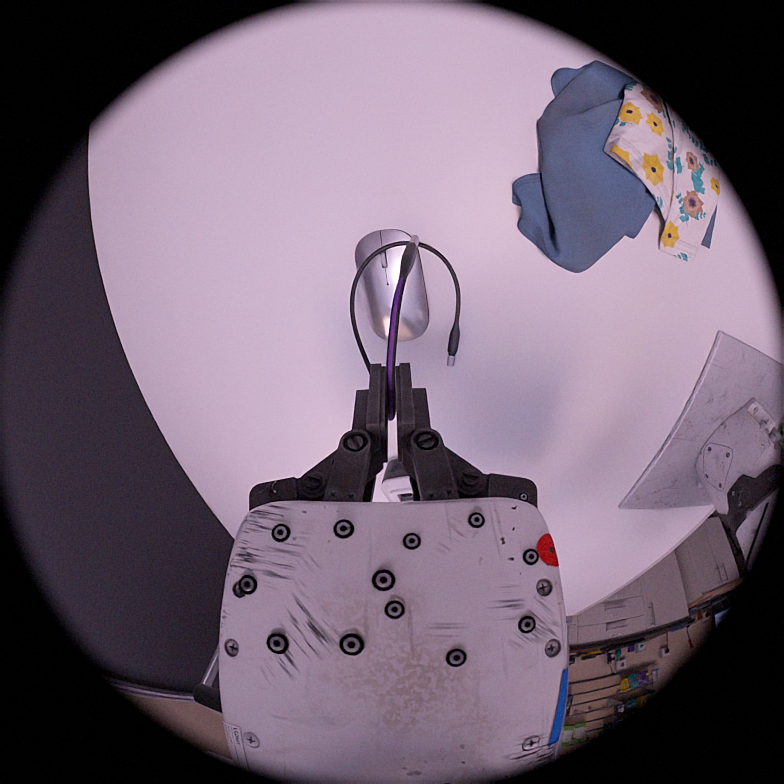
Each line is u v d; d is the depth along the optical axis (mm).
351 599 59
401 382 126
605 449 311
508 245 219
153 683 335
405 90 153
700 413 230
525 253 218
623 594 1148
